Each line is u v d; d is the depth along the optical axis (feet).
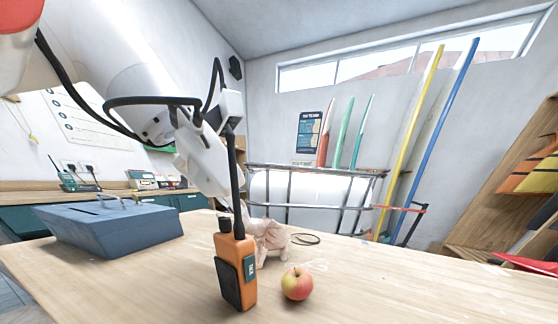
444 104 4.754
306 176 3.102
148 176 4.801
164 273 0.973
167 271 0.994
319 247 1.514
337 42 6.261
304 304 0.814
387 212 8.213
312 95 7.348
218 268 0.666
